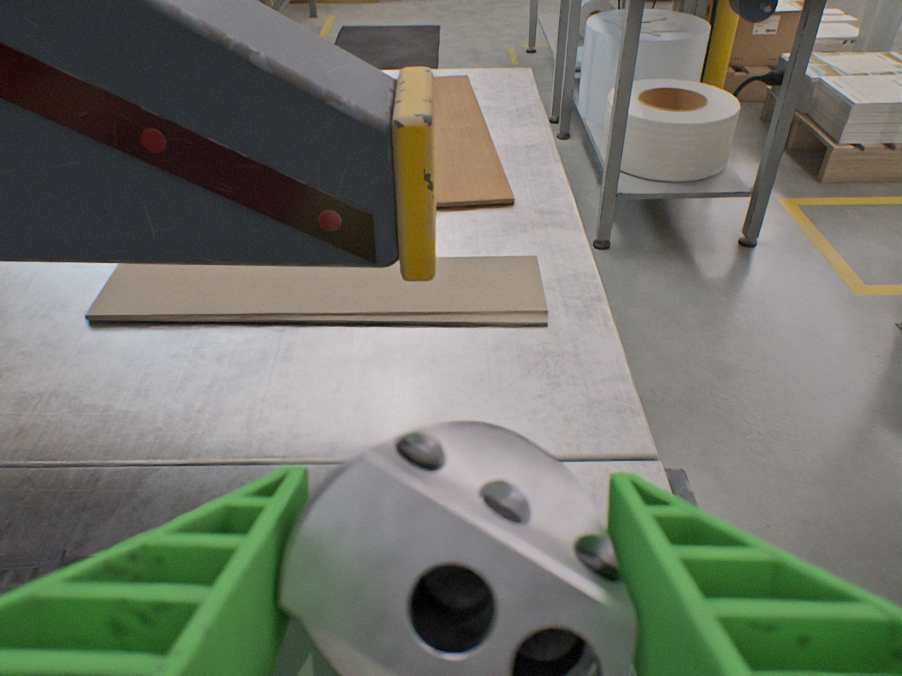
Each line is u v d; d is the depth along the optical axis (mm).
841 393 1717
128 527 317
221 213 302
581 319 433
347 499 100
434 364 402
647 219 2412
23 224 305
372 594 99
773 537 1395
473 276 464
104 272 485
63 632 82
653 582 93
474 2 4838
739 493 1483
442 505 99
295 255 315
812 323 1939
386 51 3962
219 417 371
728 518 1433
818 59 2862
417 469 105
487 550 98
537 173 596
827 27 3479
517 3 4796
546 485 115
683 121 2099
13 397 386
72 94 271
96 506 326
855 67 2776
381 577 99
